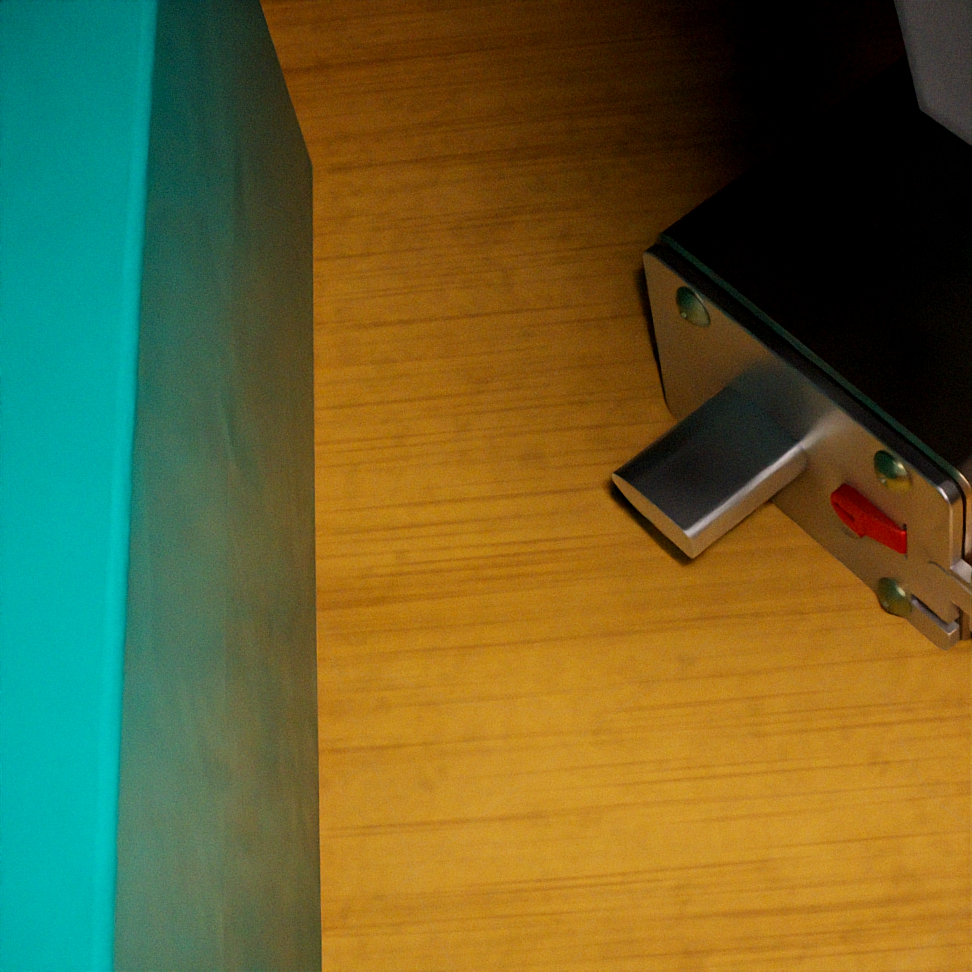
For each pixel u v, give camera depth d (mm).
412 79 291
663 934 220
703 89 282
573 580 245
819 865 221
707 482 229
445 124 286
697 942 219
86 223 182
